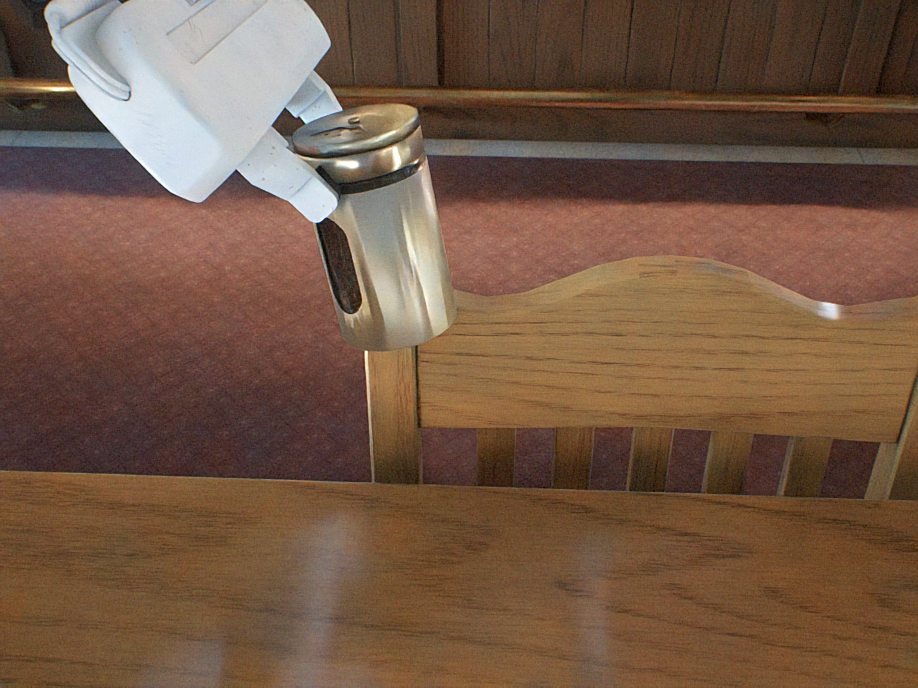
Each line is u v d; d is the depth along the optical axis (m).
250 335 1.845
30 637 0.519
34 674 0.503
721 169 2.284
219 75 0.419
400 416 0.619
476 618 0.527
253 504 0.586
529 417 0.618
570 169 2.284
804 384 0.596
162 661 0.509
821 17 2.170
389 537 0.568
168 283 1.965
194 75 0.401
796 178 2.254
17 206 2.175
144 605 0.534
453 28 2.224
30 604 0.535
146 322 1.875
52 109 2.381
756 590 0.540
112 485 0.597
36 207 2.172
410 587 0.542
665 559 0.556
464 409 0.617
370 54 2.273
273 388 1.738
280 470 1.595
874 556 0.557
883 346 0.579
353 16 2.217
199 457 1.617
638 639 0.517
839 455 1.616
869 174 2.265
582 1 2.171
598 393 0.606
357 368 1.776
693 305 0.570
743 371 0.593
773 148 2.352
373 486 0.596
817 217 2.135
